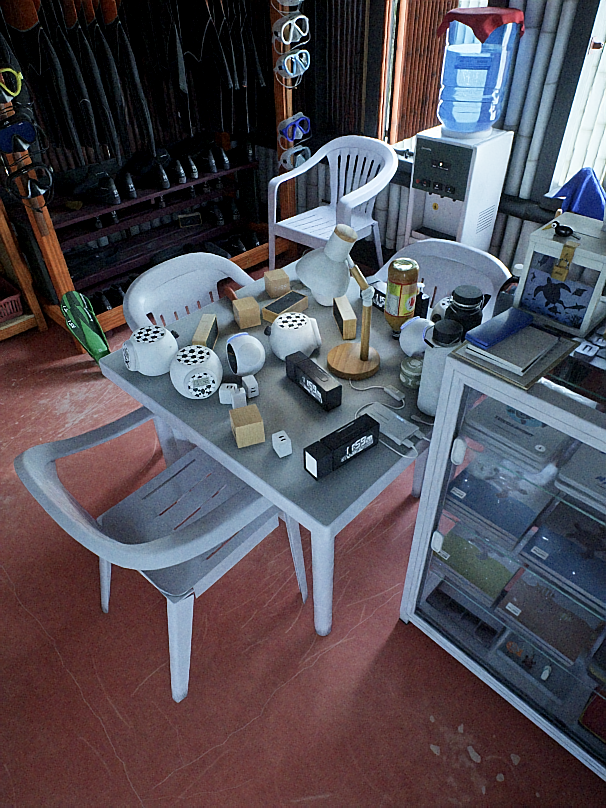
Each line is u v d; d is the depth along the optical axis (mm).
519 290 1122
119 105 2592
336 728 1488
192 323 1744
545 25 2215
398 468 1273
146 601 1790
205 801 1369
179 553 1156
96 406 2557
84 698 1564
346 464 1260
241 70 2960
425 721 1496
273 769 1418
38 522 2048
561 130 2357
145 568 1098
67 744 1475
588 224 1074
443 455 1189
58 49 2370
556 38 2216
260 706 1536
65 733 1496
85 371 2770
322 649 1654
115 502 2112
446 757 1429
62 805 1370
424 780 1391
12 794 1391
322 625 1639
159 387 1497
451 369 1049
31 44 2329
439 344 1254
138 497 1598
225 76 2870
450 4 2957
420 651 1642
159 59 2798
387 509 2053
